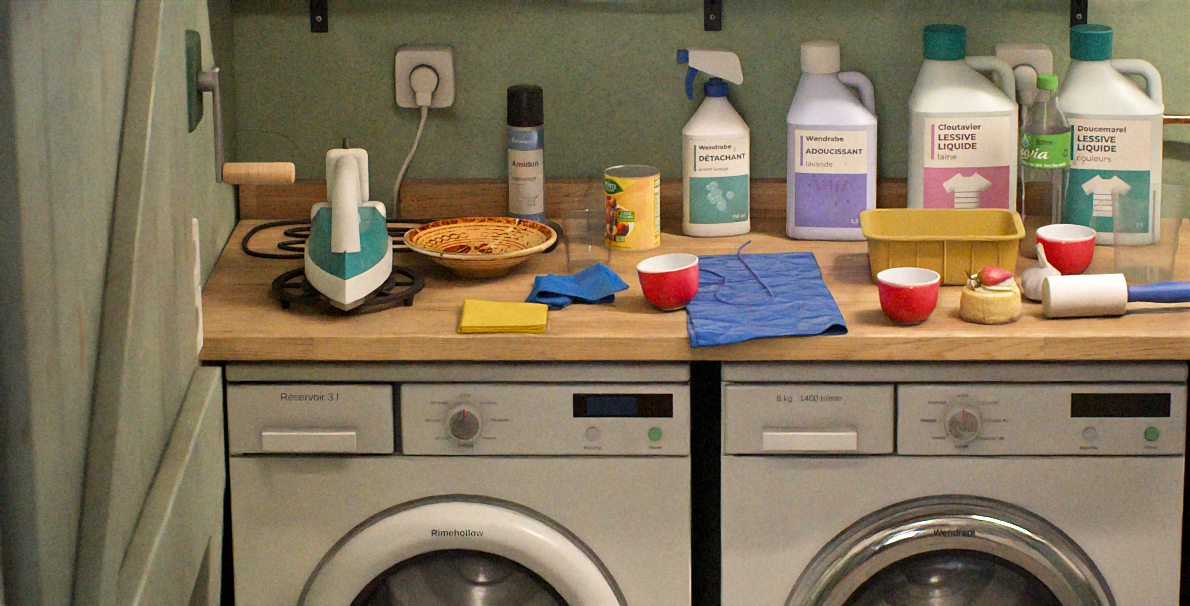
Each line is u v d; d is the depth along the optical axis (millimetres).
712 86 4806
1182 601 4760
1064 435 4453
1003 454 4464
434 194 4963
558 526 4523
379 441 4484
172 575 2678
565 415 4471
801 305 4507
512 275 4671
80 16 2379
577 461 4491
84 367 2385
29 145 2163
